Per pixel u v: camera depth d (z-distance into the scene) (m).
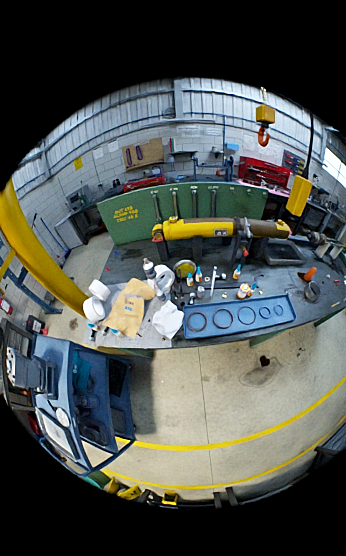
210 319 0.509
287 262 0.643
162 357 1.167
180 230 0.528
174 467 0.467
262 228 0.534
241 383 1.004
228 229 0.537
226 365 1.110
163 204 0.621
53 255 1.797
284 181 1.637
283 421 0.691
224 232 0.546
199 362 1.138
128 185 1.616
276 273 0.629
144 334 0.481
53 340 0.446
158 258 0.701
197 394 0.974
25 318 0.967
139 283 0.596
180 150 1.474
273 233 0.548
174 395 0.970
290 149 1.077
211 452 0.601
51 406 0.214
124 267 0.680
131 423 0.669
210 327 0.492
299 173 1.497
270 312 0.503
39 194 0.792
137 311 0.525
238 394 0.948
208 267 0.654
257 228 0.534
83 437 0.308
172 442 0.681
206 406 0.906
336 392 0.646
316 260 0.701
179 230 0.528
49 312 1.350
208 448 0.635
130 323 0.493
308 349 1.083
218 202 0.636
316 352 1.041
